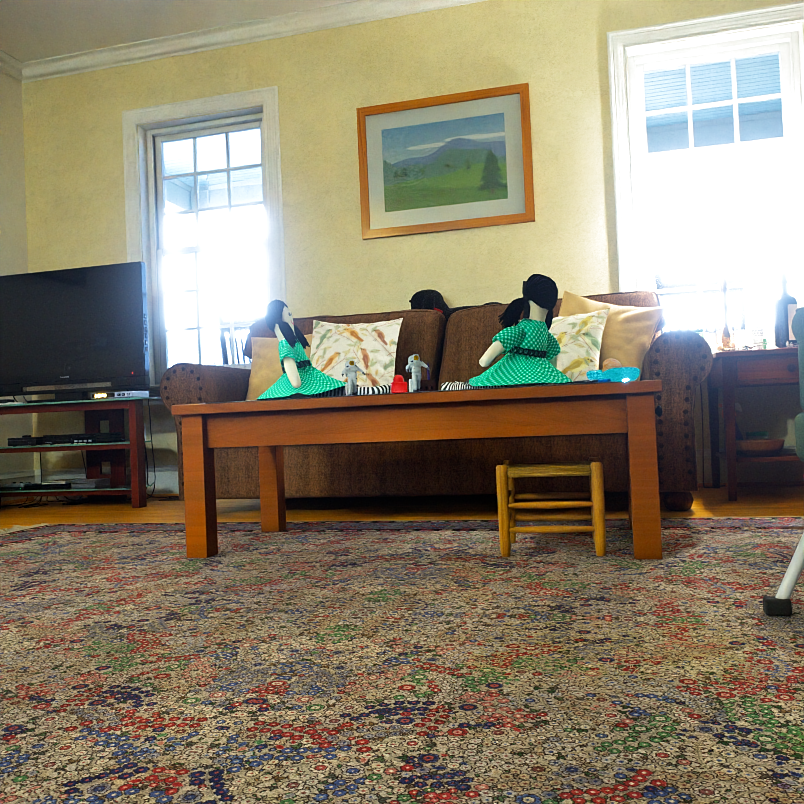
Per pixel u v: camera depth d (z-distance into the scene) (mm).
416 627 1433
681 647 1244
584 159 3917
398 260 4156
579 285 3917
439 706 1036
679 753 865
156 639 1429
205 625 1515
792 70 3750
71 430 4657
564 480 2991
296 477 3267
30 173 4748
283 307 2512
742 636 1289
